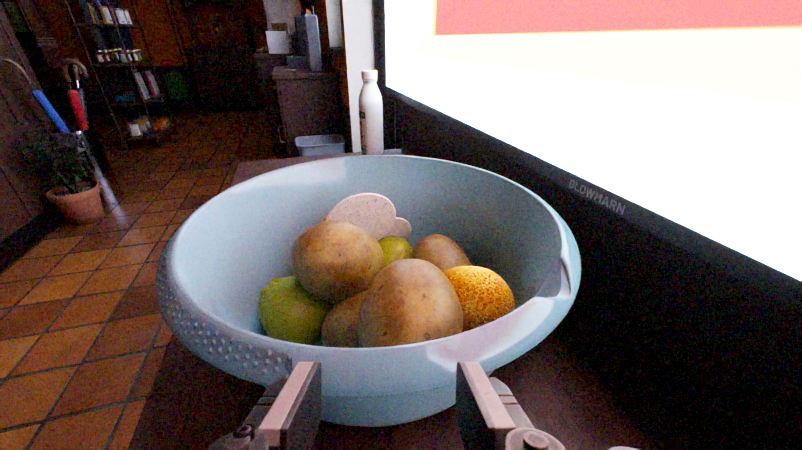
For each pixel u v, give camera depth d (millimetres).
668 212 215
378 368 147
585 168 273
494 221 350
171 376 292
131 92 3304
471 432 93
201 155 3134
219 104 4866
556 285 210
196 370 297
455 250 332
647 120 219
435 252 324
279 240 367
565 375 294
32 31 4268
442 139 691
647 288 301
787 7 151
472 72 423
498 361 160
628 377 293
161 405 269
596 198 268
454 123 494
